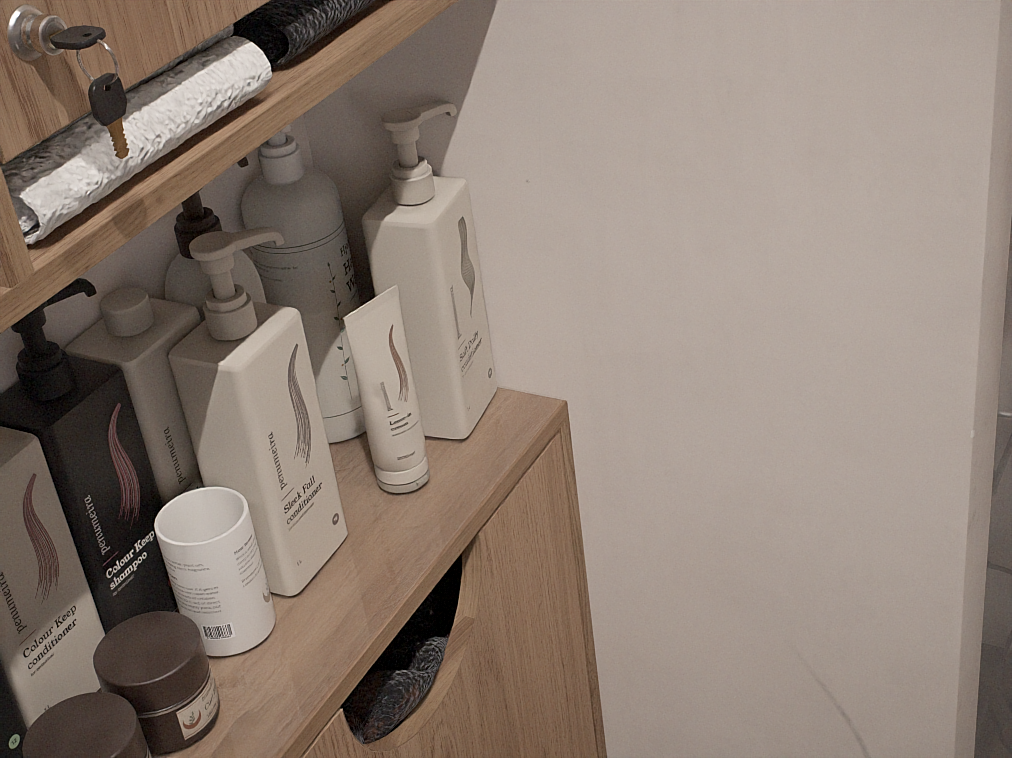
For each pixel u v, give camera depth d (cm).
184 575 111.1
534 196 128.6
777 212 118.6
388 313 123.6
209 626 113.5
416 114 123.5
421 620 135.0
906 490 127.0
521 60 122.0
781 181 117.0
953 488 124.7
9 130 76.1
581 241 128.9
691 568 143.3
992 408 126.8
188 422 113.8
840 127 112.3
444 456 134.1
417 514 127.6
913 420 123.0
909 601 133.2
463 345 132.0
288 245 126.0
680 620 147.7
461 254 129.5
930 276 115.4
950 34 104.9
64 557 107.8
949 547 128.1
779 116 114.1
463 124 128.1
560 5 117.7
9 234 77.2
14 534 103.1
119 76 82.2
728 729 152.8
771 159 116.4
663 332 130.0
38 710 108.1
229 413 111.1
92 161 82.4
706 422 133.0
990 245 113.7
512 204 130.2
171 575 112.4
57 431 105.0
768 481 133.4
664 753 159.3
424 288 127.0
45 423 104.7
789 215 118.2
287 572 118.5
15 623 104.5
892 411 123.5
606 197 125.3
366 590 120.3
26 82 76.5
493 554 131.0
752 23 111.2
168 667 104.8
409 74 127.9
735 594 142.4
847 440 127.1
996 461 134.0
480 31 122.4
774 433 130.2
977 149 108.4
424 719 125.6
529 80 122.7
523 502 134.6
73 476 107.2
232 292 110.4
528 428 136.2
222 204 127.8
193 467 118.7
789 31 110.2
